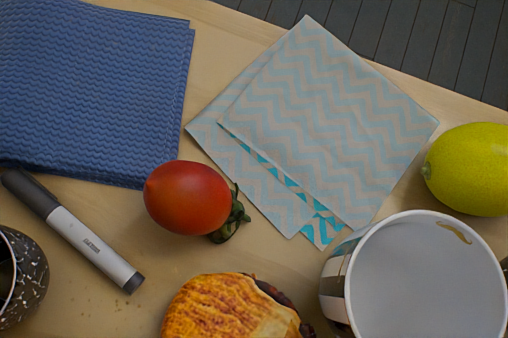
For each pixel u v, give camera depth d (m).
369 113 0.426
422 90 0.442
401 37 1.455
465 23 1.488
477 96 1.435
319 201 0.404
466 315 0.311
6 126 0.367
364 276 0.391
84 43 0.403
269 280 0.390
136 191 0.396
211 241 0.388
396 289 0.389
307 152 0.413
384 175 0.417
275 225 0.399
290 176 0.406
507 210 0.371
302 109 0.421
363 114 0.426
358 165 0.415
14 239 0.296
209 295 0.340
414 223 0.307
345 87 0.429
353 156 0.416
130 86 0.409
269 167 0.407
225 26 0.437
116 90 0.406
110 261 0.365
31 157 0.373
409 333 0.357
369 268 0.393
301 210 0.403
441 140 0.384
